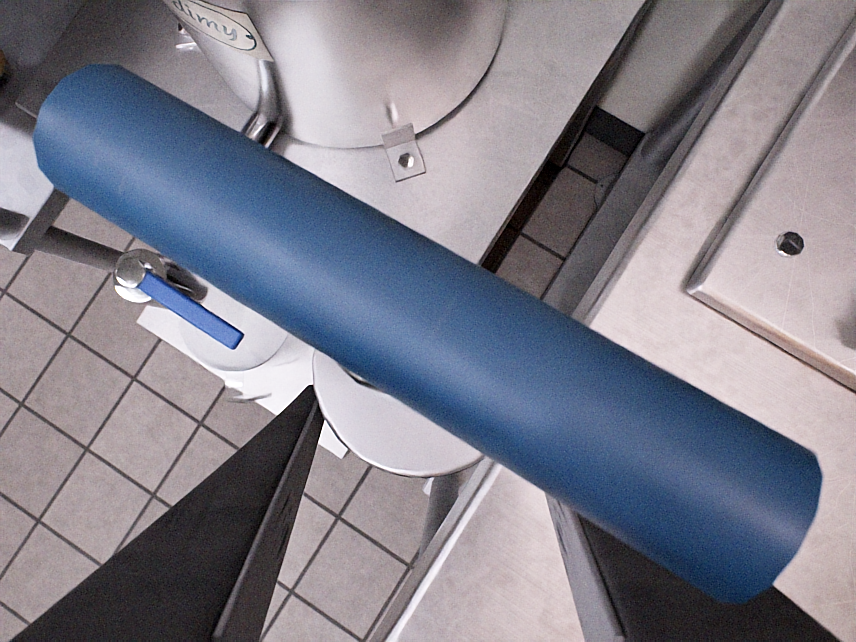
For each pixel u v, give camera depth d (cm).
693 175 22.9
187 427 114.1
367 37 35.7
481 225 51.6
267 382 86.2
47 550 113.5
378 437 13.5
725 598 7.0
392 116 46.9
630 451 6.7
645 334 22.4
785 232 21.2
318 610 109.7
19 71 79.2
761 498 6.5
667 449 6.7
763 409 22.0
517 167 51.8
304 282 7.6
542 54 52.6
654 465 6.7
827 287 21.1
